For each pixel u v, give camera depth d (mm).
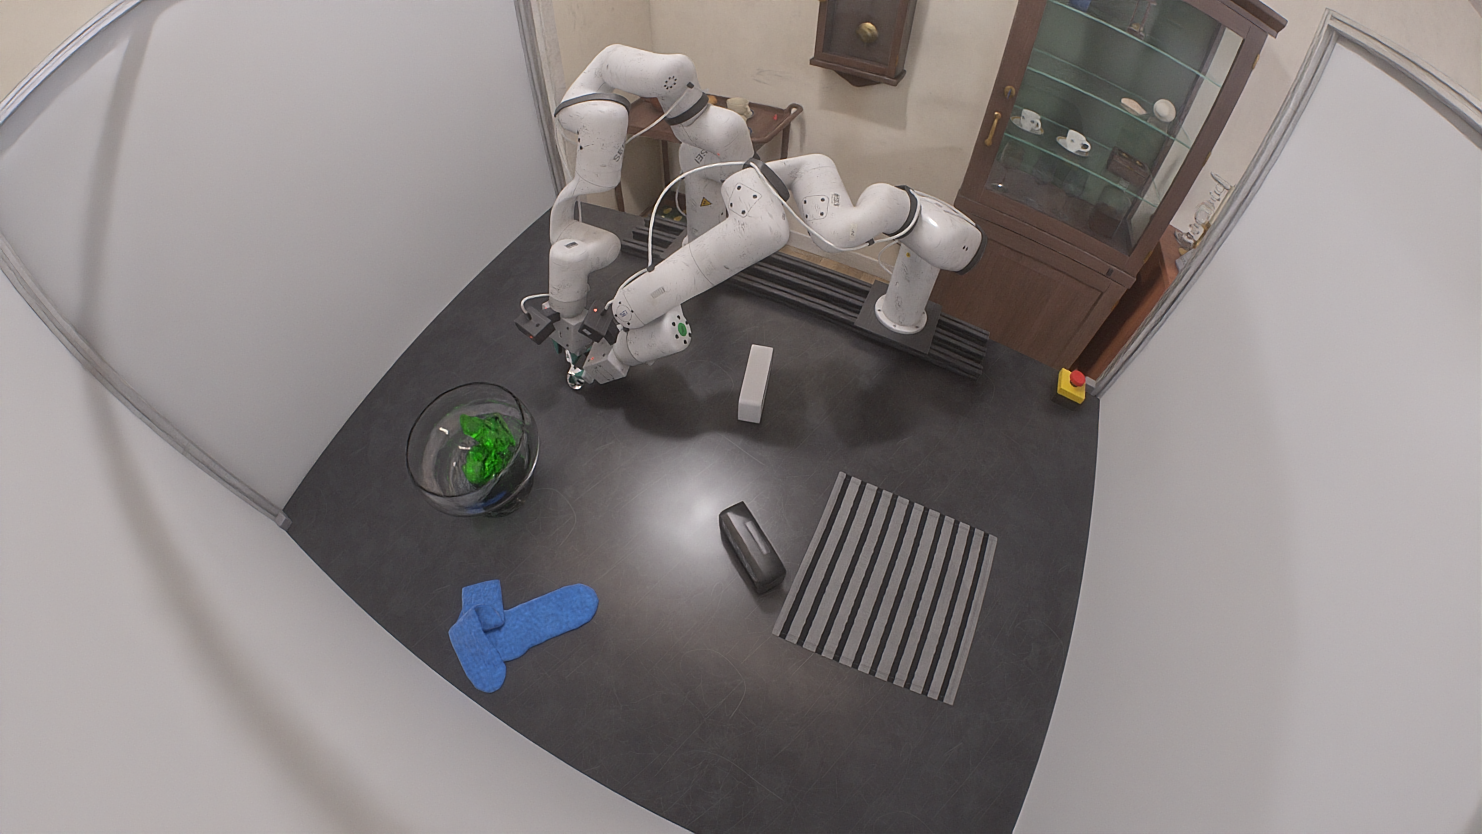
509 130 1143
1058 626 848
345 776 256
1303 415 399
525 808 430
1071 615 858
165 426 572
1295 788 218
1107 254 1352
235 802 139
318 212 768
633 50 745
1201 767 365
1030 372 1155
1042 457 1035
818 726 775
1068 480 1007
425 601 856
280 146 617
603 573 901
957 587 893
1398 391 233
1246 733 324
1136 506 789
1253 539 445
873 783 723
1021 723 761
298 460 944
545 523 945
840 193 757
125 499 285
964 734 758
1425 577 158
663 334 924
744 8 1584
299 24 506
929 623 860
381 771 304
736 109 1804
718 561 918
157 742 121
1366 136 245
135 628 173
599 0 1461
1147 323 900
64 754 56
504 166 1195
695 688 805
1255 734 310
